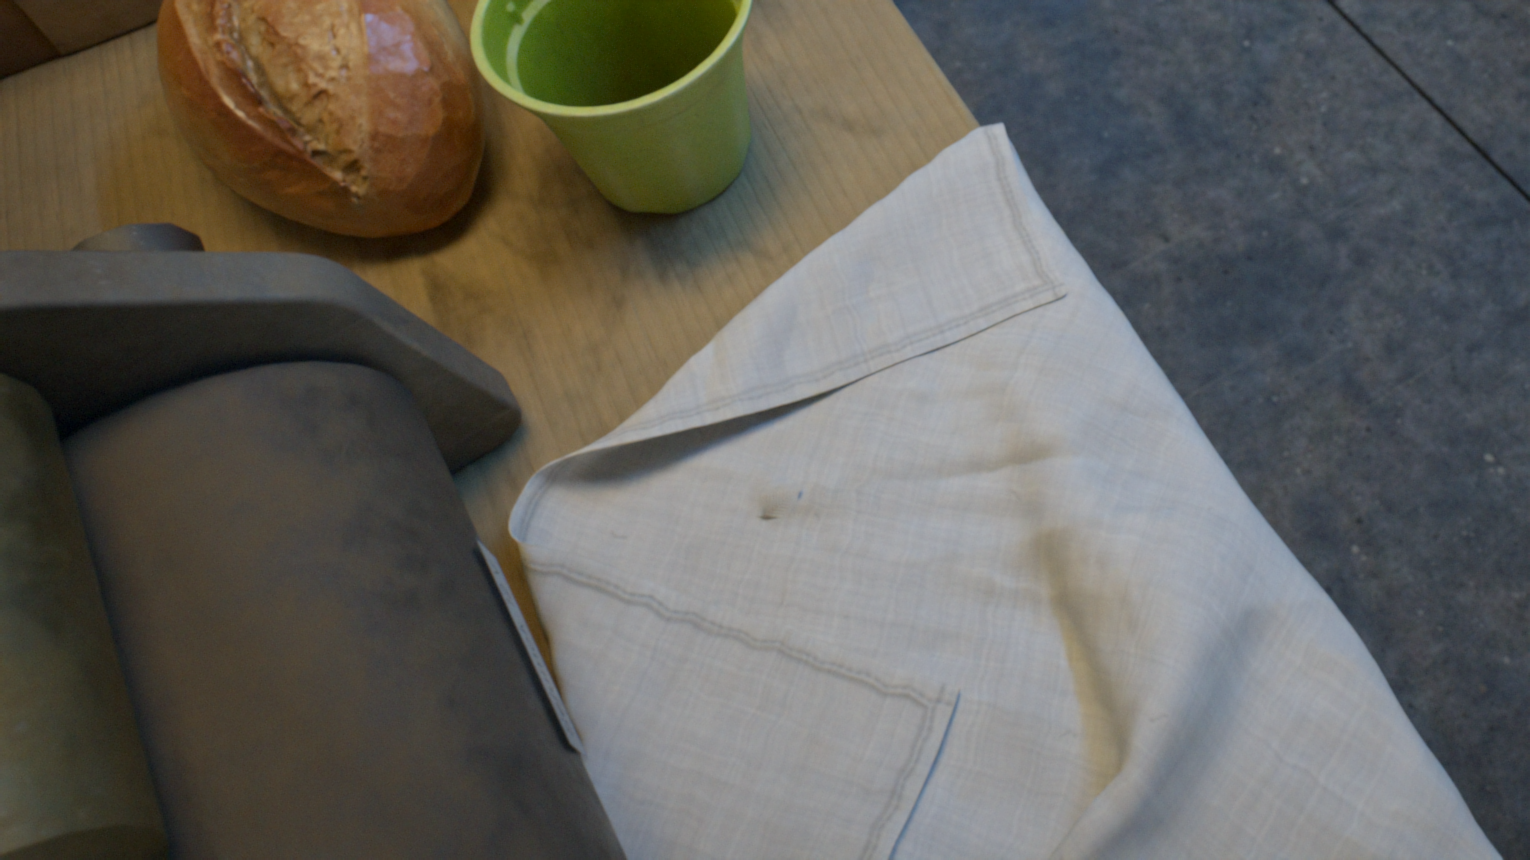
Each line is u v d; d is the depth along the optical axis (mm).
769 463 425
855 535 409
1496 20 1718
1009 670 382
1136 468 415
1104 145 1590
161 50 465
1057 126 1610
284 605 294
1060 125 1611
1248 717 374
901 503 416
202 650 283
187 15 463
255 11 457
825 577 400
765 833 353
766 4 563
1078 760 368
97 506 303
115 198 499
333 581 302
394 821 269
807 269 463
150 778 255
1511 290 1452
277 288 334
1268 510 1292
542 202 496
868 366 445
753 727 374
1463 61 1672
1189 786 357
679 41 513
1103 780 363
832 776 363
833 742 370
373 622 299
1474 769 1139
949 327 457
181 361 325
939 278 469
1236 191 1543
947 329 456
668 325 461
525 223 490
